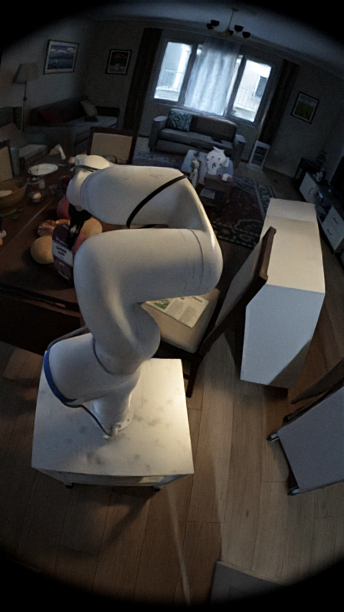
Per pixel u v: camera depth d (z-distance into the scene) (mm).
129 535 924
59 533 840
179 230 317
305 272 1195
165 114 4517
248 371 1592
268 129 4338
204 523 1029
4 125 2303
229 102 4194
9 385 1301
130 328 292
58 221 1054
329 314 2314
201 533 986
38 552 726
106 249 266
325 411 1039
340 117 3725
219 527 1019
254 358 1498
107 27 3064
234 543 956
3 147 1426
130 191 319
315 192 3843
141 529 959
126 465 634
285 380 1526
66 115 3677
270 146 4594
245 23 2344
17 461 1035
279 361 1440
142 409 759
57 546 785
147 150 4314
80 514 945
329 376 1132
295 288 1117
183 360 1690
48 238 939
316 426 1084
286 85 3661
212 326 1353
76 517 928
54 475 715
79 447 637
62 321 889
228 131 4324
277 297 1184
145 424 729
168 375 855
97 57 3597
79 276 262
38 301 861
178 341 1195
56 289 876
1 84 2029
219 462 1284
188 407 1482
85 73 3835
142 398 783
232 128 4267
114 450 656
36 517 863
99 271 260
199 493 1145
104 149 1924
